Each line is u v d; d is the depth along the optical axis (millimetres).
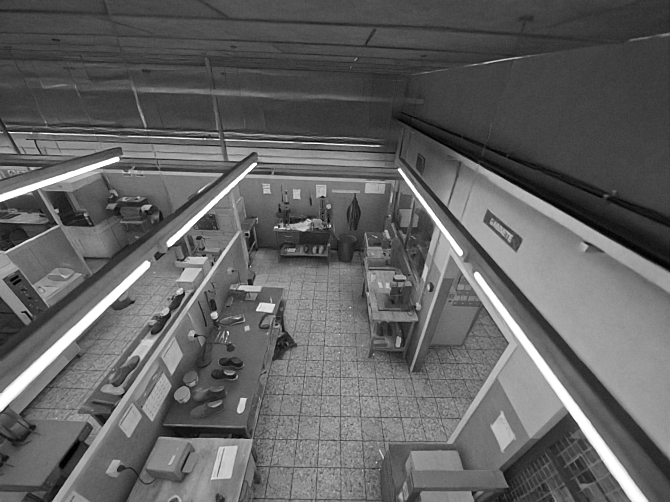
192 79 4366
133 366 2218
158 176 5271
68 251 4050
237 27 1180
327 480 2586
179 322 2429
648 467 443
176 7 879
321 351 3858
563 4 675
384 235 5185
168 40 1621
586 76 1199
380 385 3450
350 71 3991
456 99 2536
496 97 1892
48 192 5003
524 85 1607
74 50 2462
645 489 442
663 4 619
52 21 1169
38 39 1777
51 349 665
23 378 600
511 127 1719
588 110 1186
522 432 1524
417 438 2935
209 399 2363
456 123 2521
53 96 4487
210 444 2099
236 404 2336
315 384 3426
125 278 881
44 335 634
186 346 2595
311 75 4176
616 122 1063
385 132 4827
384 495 2318
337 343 3990
